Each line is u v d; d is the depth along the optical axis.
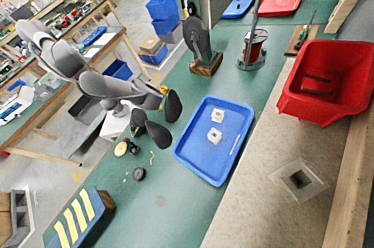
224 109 0.510
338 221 0.136
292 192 0.148
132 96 0.418
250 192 0.186
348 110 0.152
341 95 0.195
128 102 0.829
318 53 0.220
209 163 0.431
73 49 0.299
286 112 0.216
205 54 0.565
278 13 0.659
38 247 1.330
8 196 1.646
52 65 0.284
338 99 0.197
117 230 0.429
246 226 0.170
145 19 3.553
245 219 0.174
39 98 1.152
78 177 1.605
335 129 0.188
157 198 0.435
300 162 0.161
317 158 0.179
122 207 0.461
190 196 0.405
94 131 1.939
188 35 0.521
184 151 0.482
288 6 0.677
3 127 1.205
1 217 1.413
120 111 0.768
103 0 2.804
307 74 0.237
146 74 1.966
